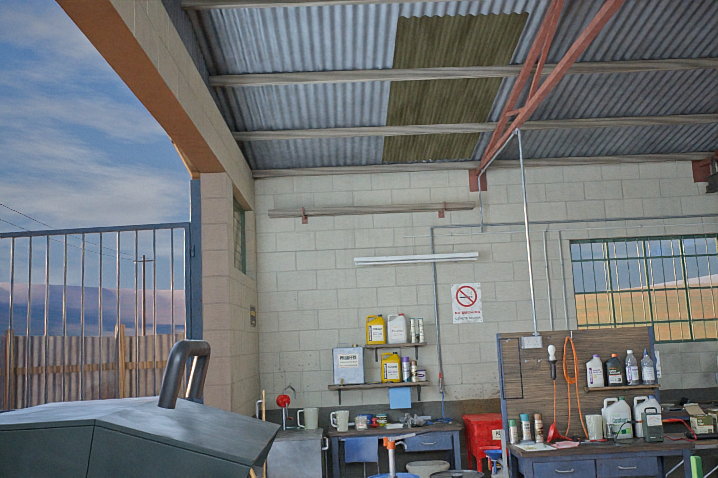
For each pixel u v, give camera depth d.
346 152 6.828
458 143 6.765
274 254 7.113
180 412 0.782
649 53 5.354
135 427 0.632
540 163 7.135
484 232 7.177
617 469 4.769
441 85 5.687
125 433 0.625
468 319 7.058
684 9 4.825
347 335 7.011
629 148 7.056
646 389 5.301
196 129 4.316
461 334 7.038
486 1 4.646
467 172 7.284
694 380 7.026
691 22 4.995
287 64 5.255
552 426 5.150
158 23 3.446
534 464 4.761
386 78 5.344
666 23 5.002
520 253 7.172
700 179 7.318
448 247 7.164
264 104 5.834
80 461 0.620
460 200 7.240
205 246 5.301
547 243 7.194
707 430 5.132
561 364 5.313
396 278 7.109
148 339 7.142
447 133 6.523
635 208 7.271
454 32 4.983
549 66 5.389
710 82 5.838
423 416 6.861
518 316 7.078
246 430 0.777
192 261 5.281
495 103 5.999
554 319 7.084
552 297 7.115
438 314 7.062
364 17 4.730
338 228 7.166
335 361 6.719
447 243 7.170
